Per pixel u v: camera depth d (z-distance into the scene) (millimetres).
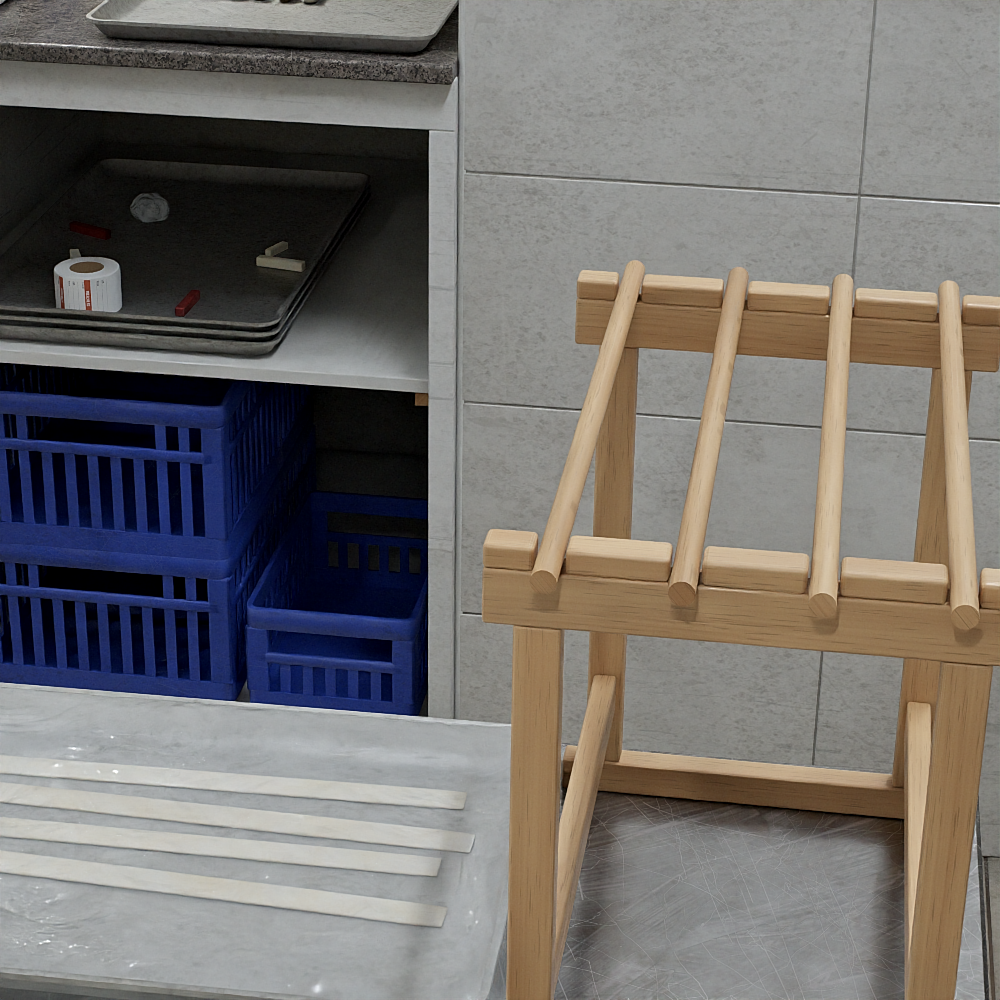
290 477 3342
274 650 3201
